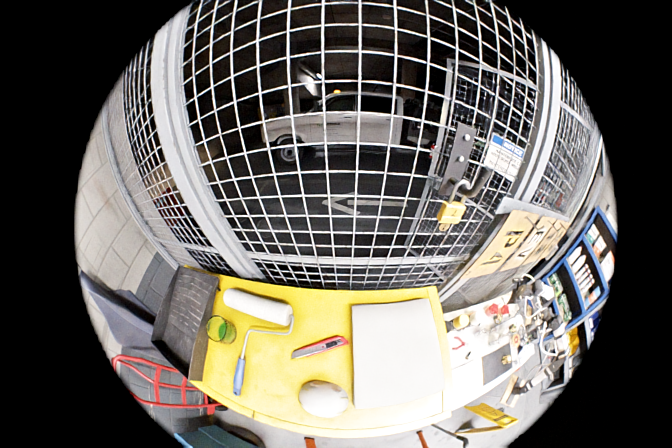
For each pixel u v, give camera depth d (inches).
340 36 126.20
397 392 8.39
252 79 191.14
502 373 11.19
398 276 66.34
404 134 146.45
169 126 5.09
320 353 12.44
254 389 8.18
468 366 16.50
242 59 107.57
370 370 10.43
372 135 139.32
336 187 122.80
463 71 138.90
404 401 7.51
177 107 4.57
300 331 14.09
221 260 69.53
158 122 4.44
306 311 15.87
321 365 11.47
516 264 15.66
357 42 138.20
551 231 9.92
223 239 15.04
